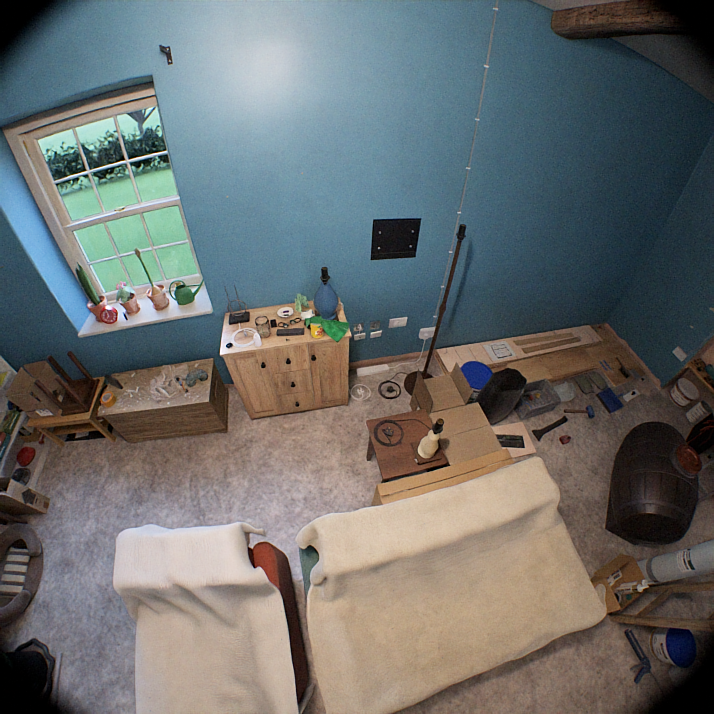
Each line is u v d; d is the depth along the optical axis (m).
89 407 1.804
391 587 1.083
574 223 2.032
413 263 2.043
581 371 2.657
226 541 0.920
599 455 2.082
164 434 2.070
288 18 0.893
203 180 1.340
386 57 1.091
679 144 1.566
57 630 1.069
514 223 1.947
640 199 1.941
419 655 0.962
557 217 1.965
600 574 1.344
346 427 2.303
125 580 0.767
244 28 0.884
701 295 1.985
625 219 2.083
